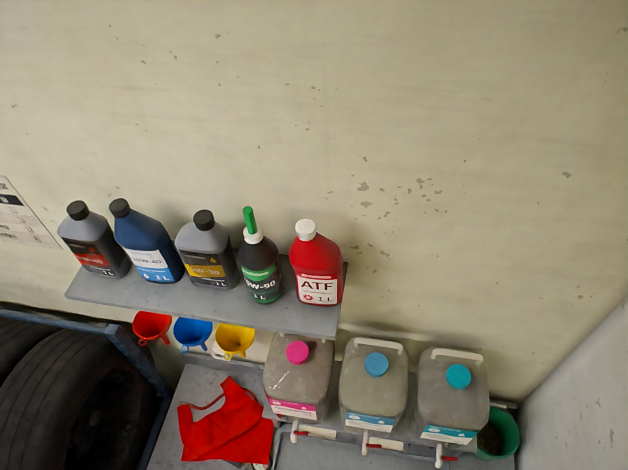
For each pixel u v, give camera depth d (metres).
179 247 0.912
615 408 0.969
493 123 0.697
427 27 0.598
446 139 0.737
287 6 0.609
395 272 1.064
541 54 0.598
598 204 0.787
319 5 0.600
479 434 1.533
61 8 0.668
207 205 0.989
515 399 1.546
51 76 0.777
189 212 1.021
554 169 0.745
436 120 0.712
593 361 1.095
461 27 0.590
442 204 0.858
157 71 0.731
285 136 0.794
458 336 1.257
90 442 1.537
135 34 0.683
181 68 0.719
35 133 0.902
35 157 0.963
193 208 1.007
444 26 0.593
